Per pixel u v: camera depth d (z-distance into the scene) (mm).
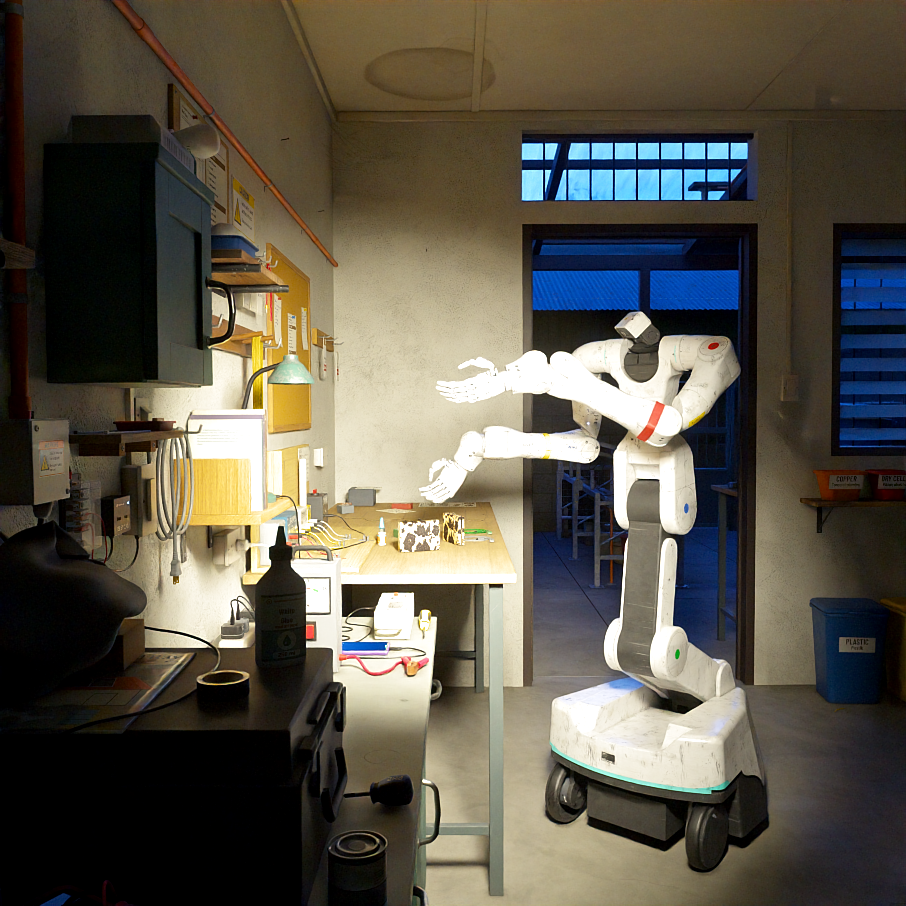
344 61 3421
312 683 1023
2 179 1085
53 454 1110
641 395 2586
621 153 4848
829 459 4063
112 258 1196
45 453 1088
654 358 2566
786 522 4074
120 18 1468
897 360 4083
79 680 1017
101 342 1200
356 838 937
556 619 5429
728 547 8245
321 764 927
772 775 3081
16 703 922
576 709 2673
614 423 9357
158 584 1652
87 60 1336
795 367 4047
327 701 1115
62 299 1198
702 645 4805
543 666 4428
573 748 2630
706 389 2368
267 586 1072
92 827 861
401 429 4064
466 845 2597
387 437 4065
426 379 4055
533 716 3701
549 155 4859
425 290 4040
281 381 1935
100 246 1195
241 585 2290
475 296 4040
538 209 4025
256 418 1824
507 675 4105
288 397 2886
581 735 2604
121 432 1272
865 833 2648
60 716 896
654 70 3523
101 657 976
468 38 3215
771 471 4065
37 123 1175
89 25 1343
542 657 4591
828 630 3810
